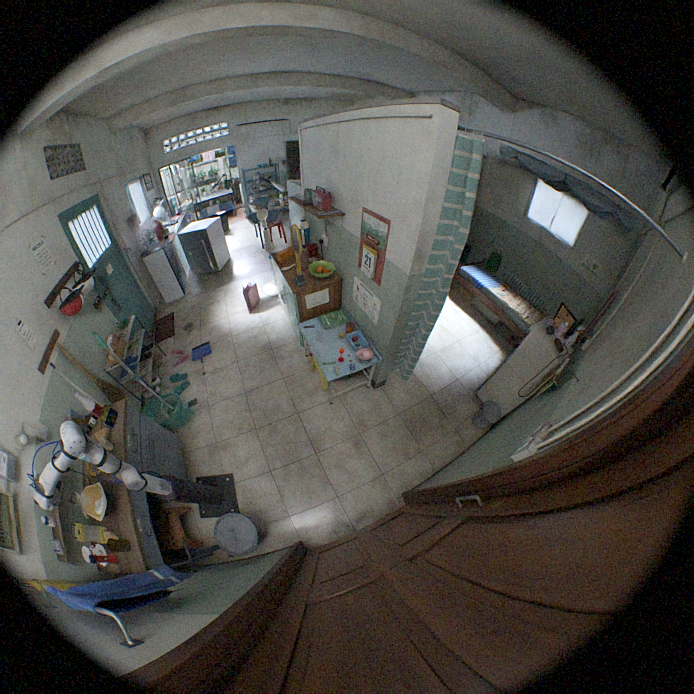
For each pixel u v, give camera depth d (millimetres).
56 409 640
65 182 564
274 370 2192
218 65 793
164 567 394
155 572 339
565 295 1875
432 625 142
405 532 777
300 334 2136
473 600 157
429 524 713
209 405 1933
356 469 1614
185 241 2869
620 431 155
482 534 374
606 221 874
